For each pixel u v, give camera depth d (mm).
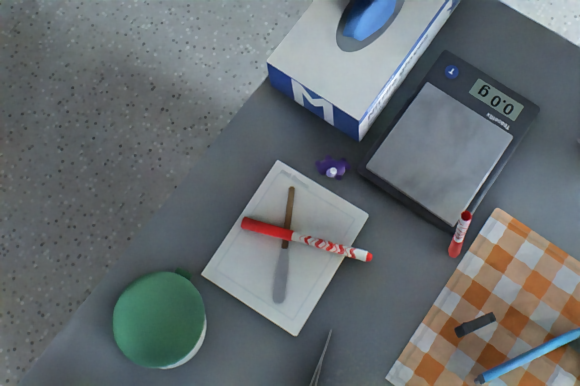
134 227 1940
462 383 978
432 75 1118
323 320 1013
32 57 2125
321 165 1081
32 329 1855
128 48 2126
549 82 1128
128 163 2003
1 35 2154
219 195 1080
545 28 1160
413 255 1041
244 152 1102
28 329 1856
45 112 2063
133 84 2086
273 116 1121
